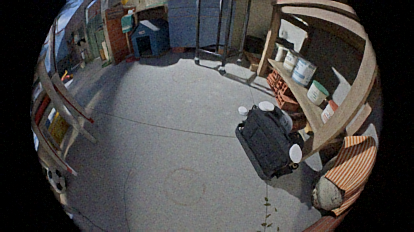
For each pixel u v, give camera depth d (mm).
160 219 267
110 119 606
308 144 343
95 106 677
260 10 1137
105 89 856
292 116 329
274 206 308
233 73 1112
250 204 338
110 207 222
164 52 1478
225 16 1042
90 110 636
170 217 284
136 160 453
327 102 467
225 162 493
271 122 398
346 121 148
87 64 1762
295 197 312
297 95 524
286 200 316
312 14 224
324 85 585
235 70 1168
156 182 394
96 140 462
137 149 497
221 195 378
